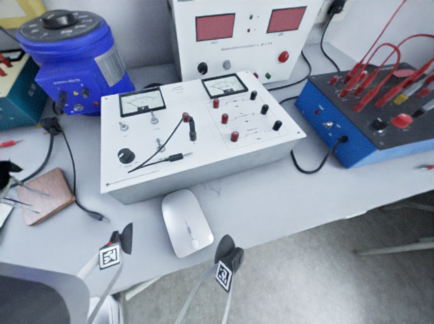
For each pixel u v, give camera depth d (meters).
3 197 0.222
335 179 0.316
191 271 0.845
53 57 0.293
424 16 0.670
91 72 0.290
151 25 0.462
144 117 0.294
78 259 0.243
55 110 0.414
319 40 0.635
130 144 0.261
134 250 0.250
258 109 0.306
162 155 0.250
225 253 0.180
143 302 0.778
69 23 0.304
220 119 0.292
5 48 0.423
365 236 0.937
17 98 0.344
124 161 0.237
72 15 0.309
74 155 0.344
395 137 0.268
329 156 0.318
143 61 0.533
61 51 0.287
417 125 0.283
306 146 0.359
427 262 0.870
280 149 0.292
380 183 0.312
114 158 0.246
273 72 0.452
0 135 0.373
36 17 0.330
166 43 0.508
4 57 0.379
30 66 0.399
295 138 0.269
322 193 0.301
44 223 0.271
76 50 0.293
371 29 0.655
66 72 0.285
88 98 0.322
